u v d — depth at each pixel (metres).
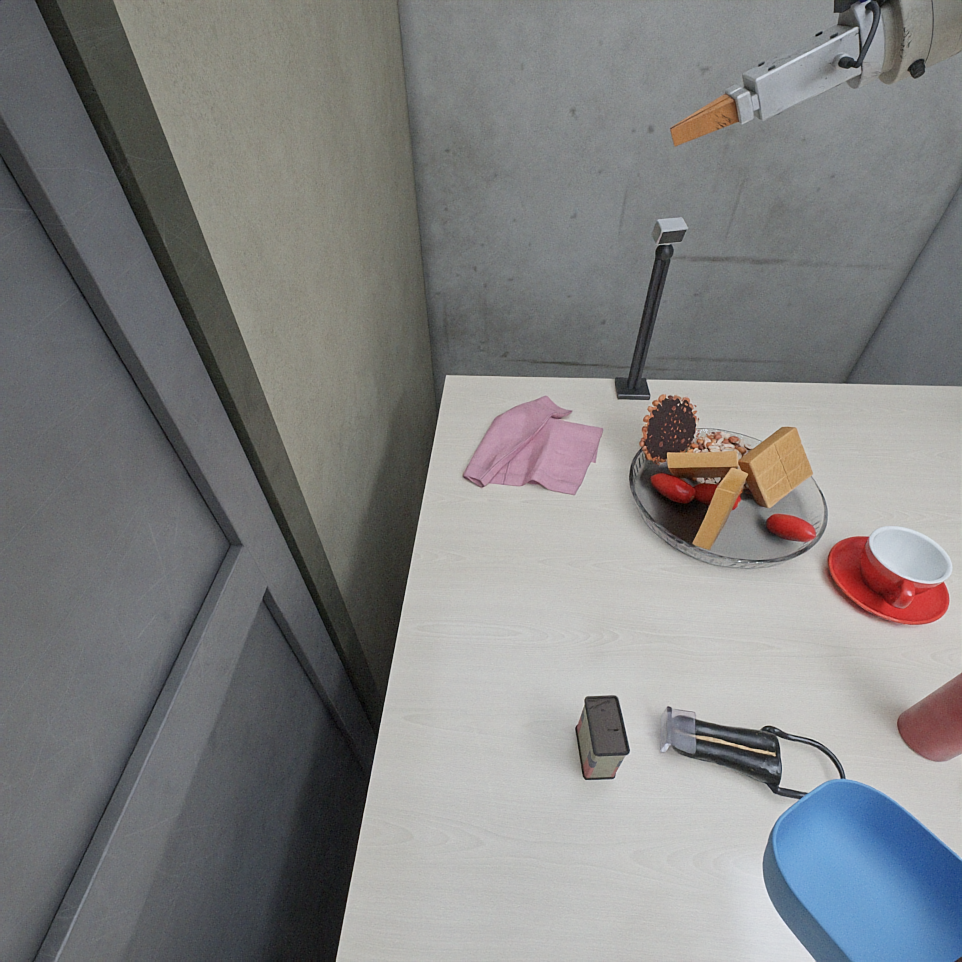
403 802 0.551
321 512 0.806
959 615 0.683
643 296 1.718
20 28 0.250
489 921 0.483
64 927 0.297
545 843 0.523
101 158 0.301
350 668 0.813
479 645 0.671
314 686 0.715
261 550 0.515
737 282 1.666
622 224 1.561
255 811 0.550
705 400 1.006
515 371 1.957
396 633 1.411
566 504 0.832
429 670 0.650
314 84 0.732
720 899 0.490
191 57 0.453
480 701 0.622
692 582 0.727
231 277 0.527
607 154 1.433
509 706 0.617
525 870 0.509
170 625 0.400
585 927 0.479
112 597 0.339
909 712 0.576
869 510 0.808
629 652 0.659
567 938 0.474
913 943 0.284
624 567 0.747
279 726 0.604
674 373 1.922
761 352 1.839
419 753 0.584
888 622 0.678
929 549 0.682
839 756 0.571
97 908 0.315
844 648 0.656
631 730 0.595
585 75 1.312
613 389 1.038
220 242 0.505
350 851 0.915
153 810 0.364
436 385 2.025
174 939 0.416
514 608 0.706
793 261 1.609
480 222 1.581
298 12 0.672
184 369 0.384
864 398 0.998
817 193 1.471
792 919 0.272
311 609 0.655
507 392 1.040
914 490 0.834
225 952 0.496
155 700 0.385
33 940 0.288
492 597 0.719
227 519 0.454
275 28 0.609
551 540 0.784
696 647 0.661
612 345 1.855
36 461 0.282
